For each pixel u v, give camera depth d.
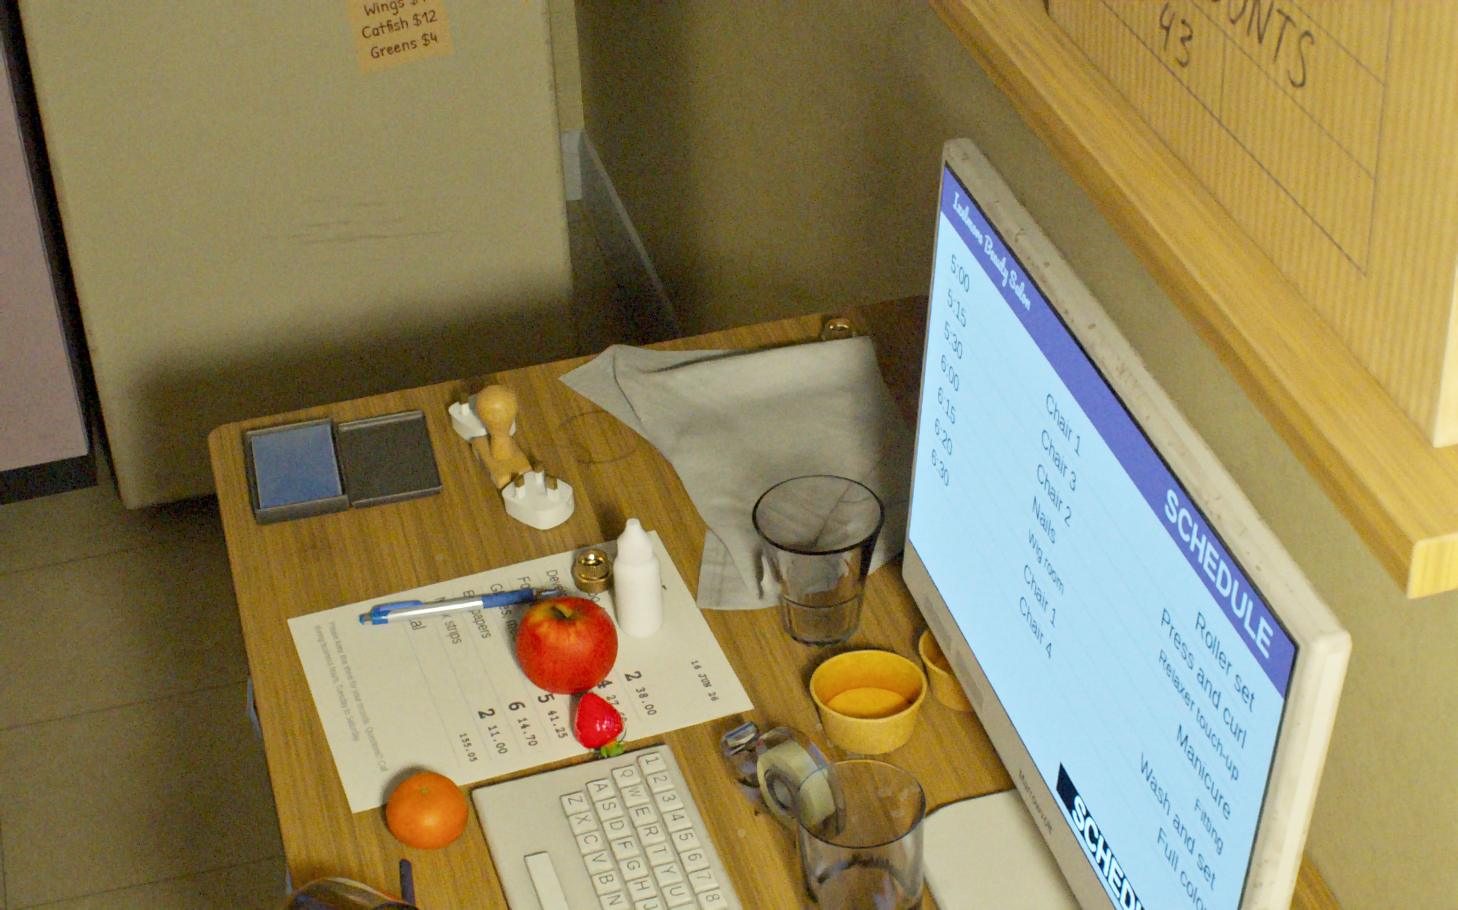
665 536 1.862
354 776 1.658
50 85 2.773
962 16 0.968
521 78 2.933
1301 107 0.750
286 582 1.835
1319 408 0.729
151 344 2.993
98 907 2.606
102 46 2.765
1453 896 1.369
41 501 3.215
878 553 1.811
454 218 3.013
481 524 1.883
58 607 3.031
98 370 2.994
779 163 2.595
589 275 3.614
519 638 1.698
